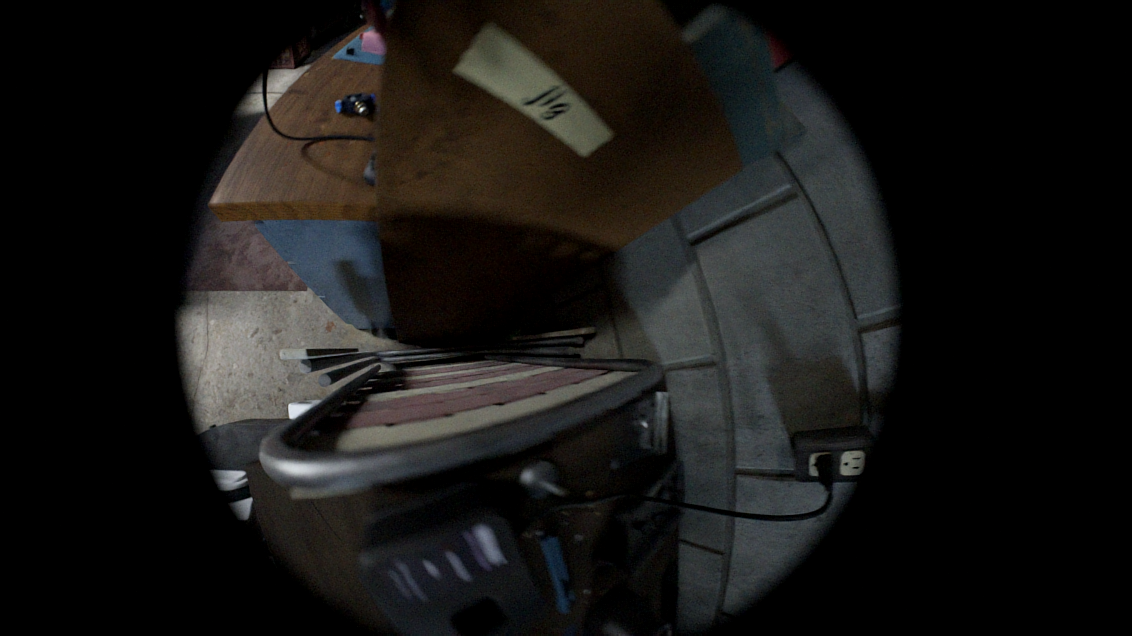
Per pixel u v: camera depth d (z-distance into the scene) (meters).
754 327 0.239
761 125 0.140
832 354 0.144
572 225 0.318
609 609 0.140
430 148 0.151
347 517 0.093
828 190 0.130
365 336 0.734
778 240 0.201
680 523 0.292
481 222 0.270
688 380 0.328
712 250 0.289
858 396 0.109
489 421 0.199
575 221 0.309
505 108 0.133
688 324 0.330
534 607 0.088
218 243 0.384
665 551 0.251
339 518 0.089
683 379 0.336
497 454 0.136
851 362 0.122
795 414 0.177
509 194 0.233
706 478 0.273
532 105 0.134
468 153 0.168
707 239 0.294
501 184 0.215
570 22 0.075
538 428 0.145
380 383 0.413
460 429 0.180
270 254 0.541
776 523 0.154
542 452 0.198
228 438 0.250
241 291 0.447
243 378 0.400
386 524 0.089
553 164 0.201
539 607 0.089
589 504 0.200
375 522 0.090
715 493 0.253
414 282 0.378
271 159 0.130
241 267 0.453
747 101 0.117
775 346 0.212
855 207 0.105
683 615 0.205
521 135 0.161
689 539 0.267
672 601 0.193
